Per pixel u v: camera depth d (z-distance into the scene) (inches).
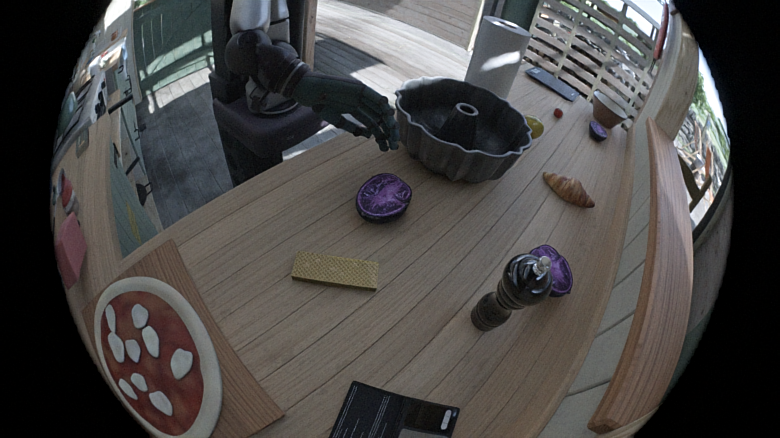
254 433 8.34
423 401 10.94
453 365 12.65
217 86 25.69
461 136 21.05
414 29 155.25
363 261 15.30
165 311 10.64
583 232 19.90
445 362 12.72
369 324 13.57
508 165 19.07
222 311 12.38
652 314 6.72
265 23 14.63
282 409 9.90
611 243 18.01
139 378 7.29
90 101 20.67
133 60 64.61
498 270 16.70
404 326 13.76
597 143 30.44
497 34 22.93
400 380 11.87
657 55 22.43
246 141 25.22
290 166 19.55
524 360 13.01
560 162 25.49
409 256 16.51
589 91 108.64
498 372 12.51
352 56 114.73
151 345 8.99
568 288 14.81
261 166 35.70
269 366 11.19
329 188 18.83
